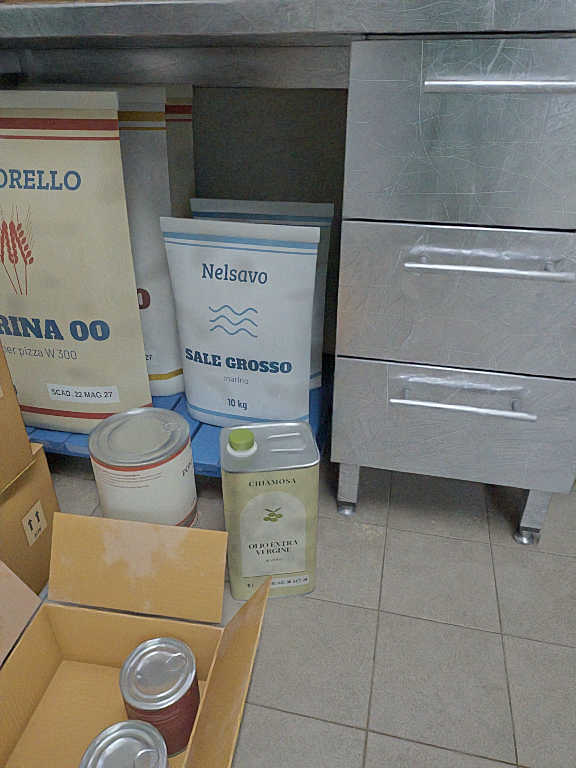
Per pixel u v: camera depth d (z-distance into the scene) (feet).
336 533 3.590
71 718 2.561
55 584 2.609
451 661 2.821
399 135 2.394
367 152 2.457
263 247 3.264
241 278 3.319
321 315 4.060
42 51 4.233
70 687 2.688
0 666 2.804
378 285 2.746
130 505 2.757
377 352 2.928
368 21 2.156
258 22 2.241
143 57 4.093
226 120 4.326
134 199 3.500
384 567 3.347
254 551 2.941
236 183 4.552
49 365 3.519
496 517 3.712
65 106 2.914
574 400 2.813
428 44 2.209
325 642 2.915
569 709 2.610
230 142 4.402
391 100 2.335
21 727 2.491
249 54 3.926
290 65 3.902
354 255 2.699
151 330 3.940
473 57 2.197
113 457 2.698
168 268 3.799
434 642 2.914
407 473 4.112
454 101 2.286
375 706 2.624
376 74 2.301
